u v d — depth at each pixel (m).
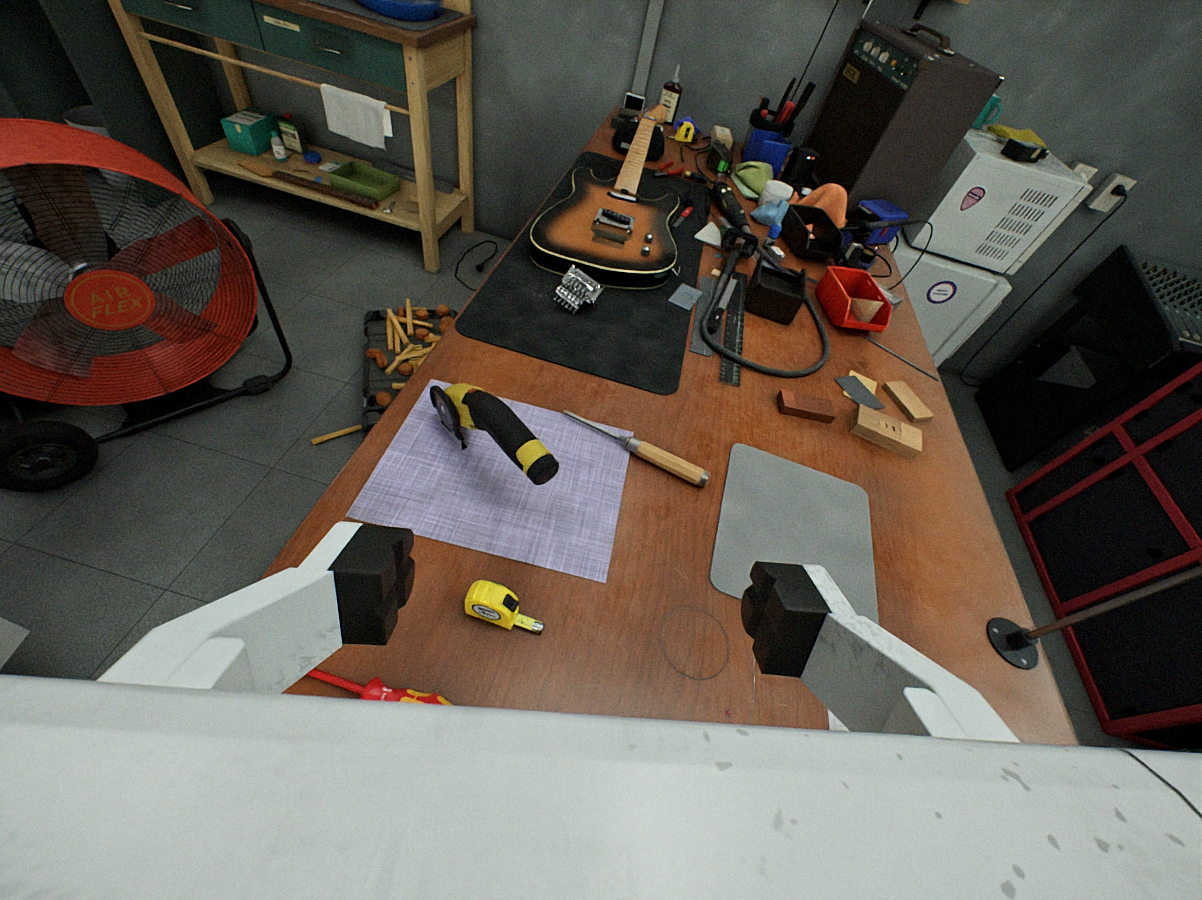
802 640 0.095
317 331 1.855
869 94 1.451
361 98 1.759
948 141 1.358
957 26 1.604
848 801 0.051
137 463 1.388
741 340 1.012
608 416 0.805
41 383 1.261
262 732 0.050
